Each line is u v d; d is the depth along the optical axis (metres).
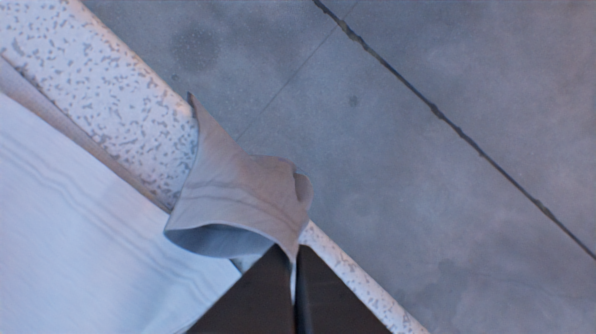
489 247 1.026
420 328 0.230
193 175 0.184
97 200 0.195
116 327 0.186
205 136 0.196
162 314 0.204
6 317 0.192
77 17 0.205
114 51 0.208
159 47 0.926
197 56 0.937
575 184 1.058
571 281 1.055
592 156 1.065
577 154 1.059
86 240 0.192
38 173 0.197
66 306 0.189
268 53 0.958
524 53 1.042
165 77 0.928
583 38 1.064
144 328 0.202
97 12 0.910
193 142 0.212
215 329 0.100
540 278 1.044
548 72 1.050
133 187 0.207
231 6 0.948
